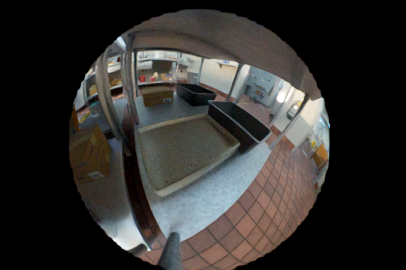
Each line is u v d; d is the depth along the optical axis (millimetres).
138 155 372
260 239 269
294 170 863
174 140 385
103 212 113
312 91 134
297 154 1277
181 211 254
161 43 384
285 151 1185
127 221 173
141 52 1375
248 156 529
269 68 372
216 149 399
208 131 484
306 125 871
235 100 2278
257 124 665
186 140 400
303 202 421
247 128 759
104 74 194
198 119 554
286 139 1368
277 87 3266
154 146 337
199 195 313
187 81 2916
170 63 2184
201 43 342
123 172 322
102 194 191
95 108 450
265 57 250
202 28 172
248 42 189
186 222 227
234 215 441
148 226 300
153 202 251
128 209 212
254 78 4252
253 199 536
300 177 768
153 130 401
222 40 264
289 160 1020
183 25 148
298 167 942
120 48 221
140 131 364
